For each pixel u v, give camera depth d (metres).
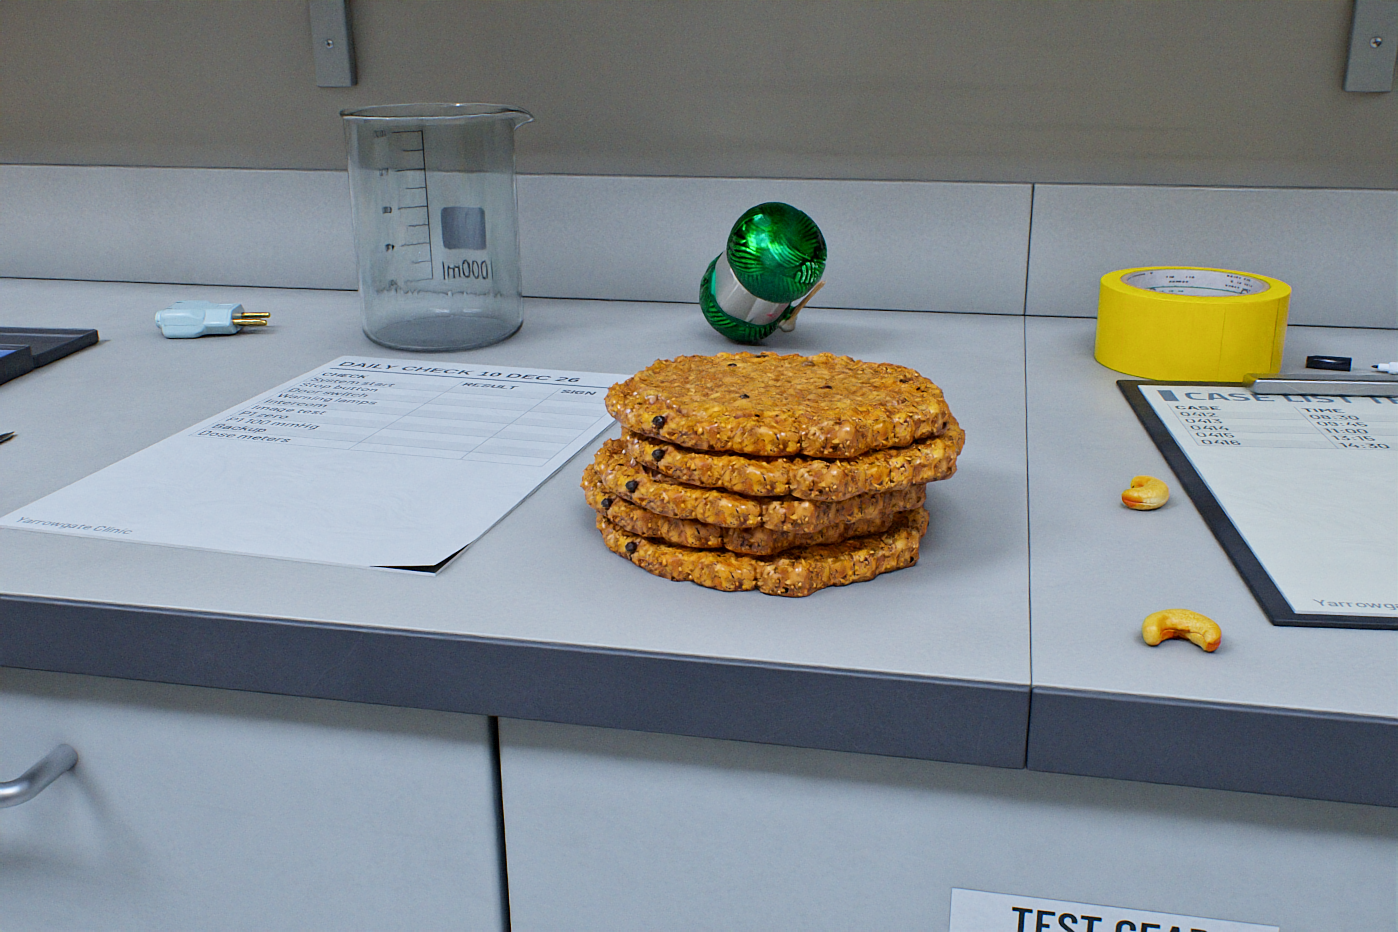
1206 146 0.913
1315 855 0.463
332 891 0.557
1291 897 0.470
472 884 0.541
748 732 0.478
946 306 0.966
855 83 0.947
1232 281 0.847
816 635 0.489
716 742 0.498
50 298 1.042
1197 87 0.903
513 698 0.493
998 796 0.481
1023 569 0.542
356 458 0.673
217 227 1.064
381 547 0.566
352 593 0.526
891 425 0.517
